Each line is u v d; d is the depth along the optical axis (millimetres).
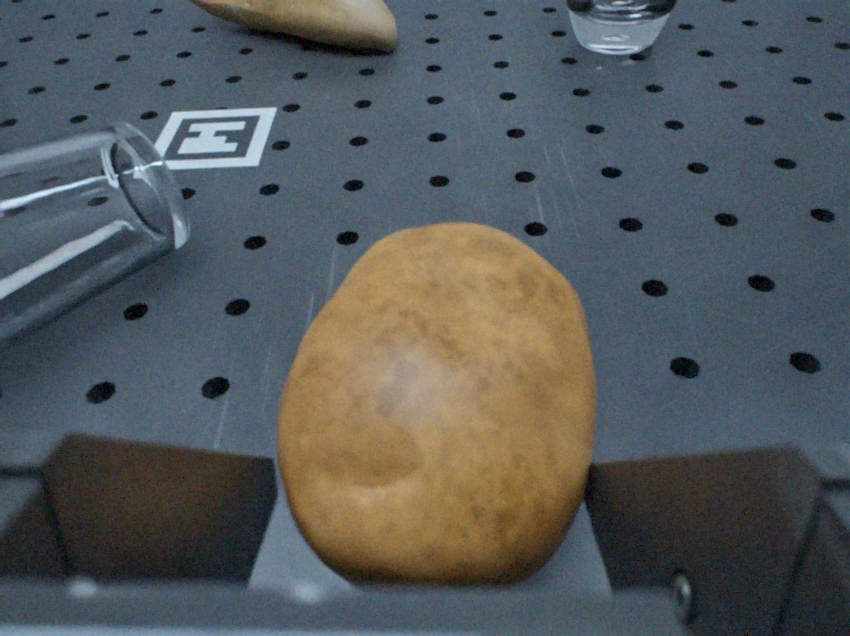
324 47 535
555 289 161
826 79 456
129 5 625
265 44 545
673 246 339
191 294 332
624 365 285
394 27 508
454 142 422
